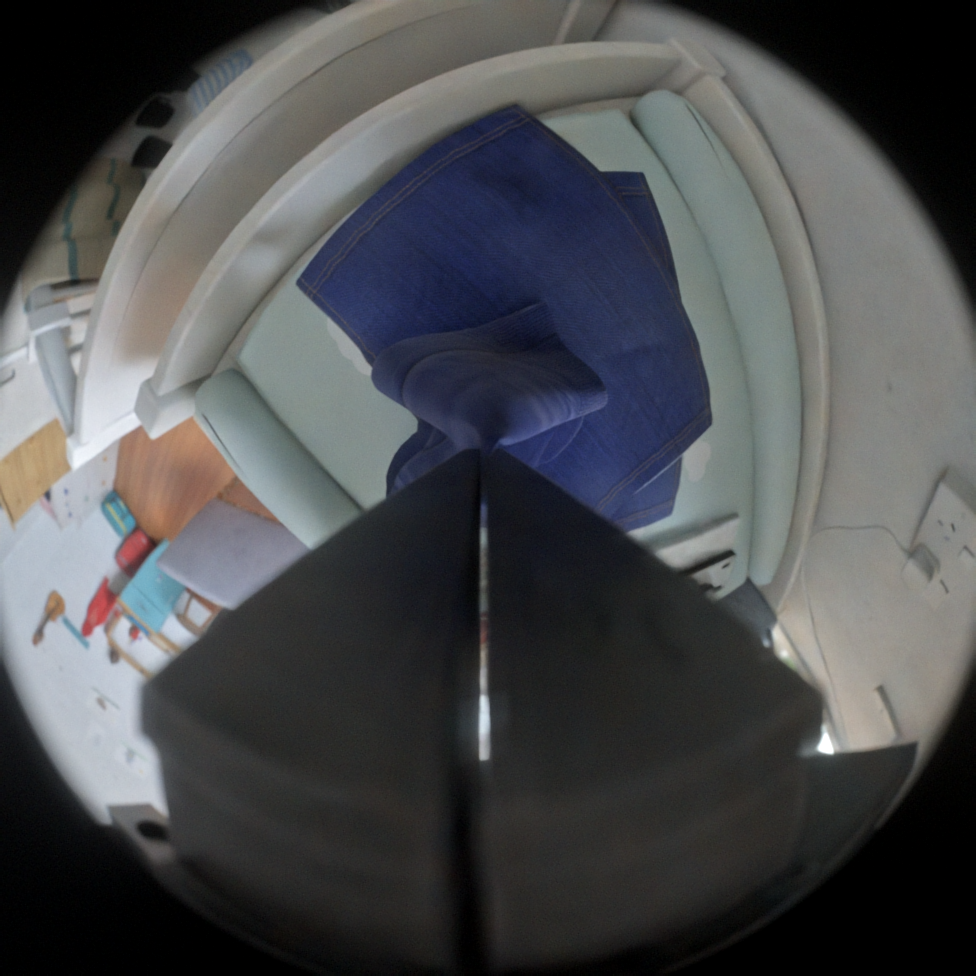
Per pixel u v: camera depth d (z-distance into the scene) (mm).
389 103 57
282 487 190
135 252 57
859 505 160
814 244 84
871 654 123
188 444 1083
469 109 78
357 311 155
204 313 113
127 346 121
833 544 222
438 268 144
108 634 715
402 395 110
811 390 164
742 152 62
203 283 96
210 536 790
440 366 105
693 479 240
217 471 1188
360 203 136
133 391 175
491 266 145
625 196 117
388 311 156
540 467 206
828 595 243
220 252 89
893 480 100
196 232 103
